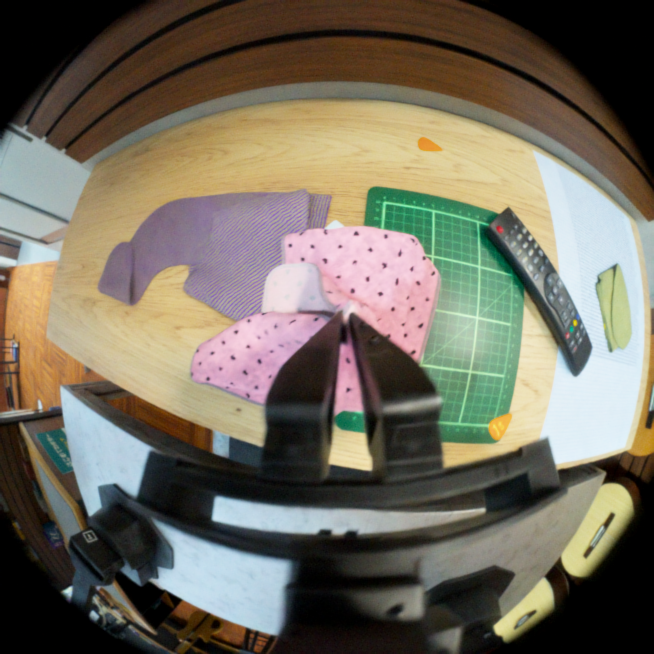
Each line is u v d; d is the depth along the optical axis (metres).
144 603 0.509
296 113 0.241
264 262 0.221
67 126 0.161
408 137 0.215
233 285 0.220
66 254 0.320
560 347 0.166
